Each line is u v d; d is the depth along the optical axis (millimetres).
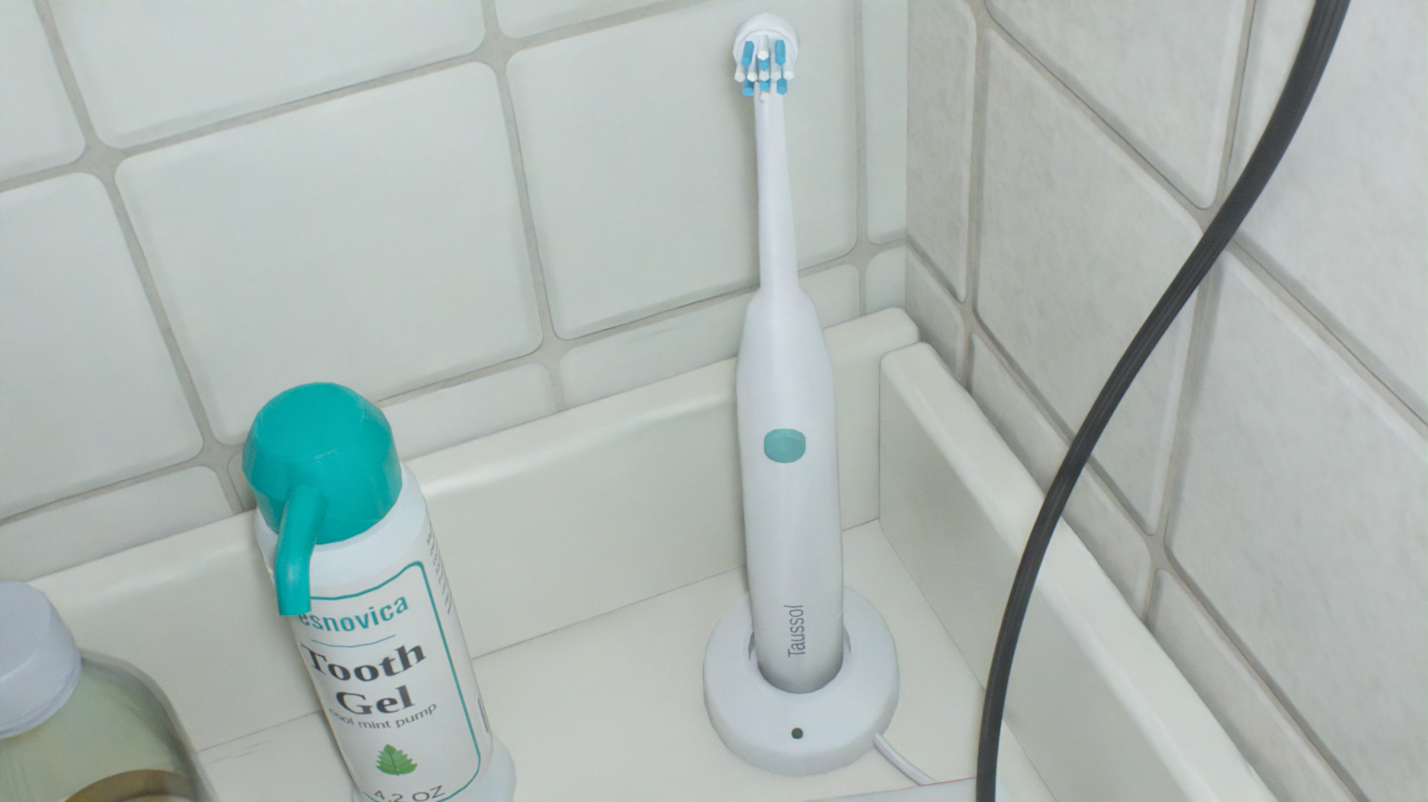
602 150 462
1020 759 504
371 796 481
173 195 421
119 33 388
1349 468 327
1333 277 313
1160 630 434
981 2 423
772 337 416
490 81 435
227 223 433
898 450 531
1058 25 388
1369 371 311
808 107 479
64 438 457
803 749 497
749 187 491
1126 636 431
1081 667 438
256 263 444
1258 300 341
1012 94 422
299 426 395
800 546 464
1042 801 492
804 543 464
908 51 479
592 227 479
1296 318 330
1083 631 435
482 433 514
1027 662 477
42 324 431
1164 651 428
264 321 457
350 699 442
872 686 510
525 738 526
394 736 454
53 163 403
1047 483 478
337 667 433
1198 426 382
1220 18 323
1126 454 423
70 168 406
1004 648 433
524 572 531
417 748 460
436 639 441
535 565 531
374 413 404
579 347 506
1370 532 327
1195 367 375
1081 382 436
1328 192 306
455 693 459
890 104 490
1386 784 348
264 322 457
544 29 431
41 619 400
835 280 528
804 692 513
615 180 471
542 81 441
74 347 439
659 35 445
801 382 424
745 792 504
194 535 488
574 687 540
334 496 393
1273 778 397
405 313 473
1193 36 334
